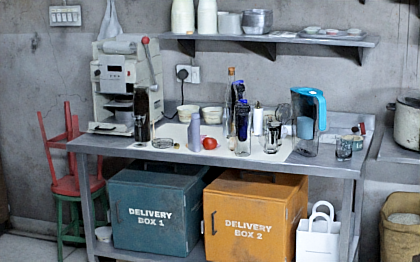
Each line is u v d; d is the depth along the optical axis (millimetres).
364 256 3175
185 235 2767
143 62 2760
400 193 2874
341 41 2554
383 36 2765
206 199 2669
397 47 2767
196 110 3008
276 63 2934
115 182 2758
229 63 2991
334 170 2389
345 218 2482
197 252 2870
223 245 2724
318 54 2869
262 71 2965
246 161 2468
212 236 2725
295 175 2877
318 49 2861
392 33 2750
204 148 2601
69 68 3219
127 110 2981
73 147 2652
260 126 2764
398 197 2872
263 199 2596
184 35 2713
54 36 3175
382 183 3013
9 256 3361
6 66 3318
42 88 3306
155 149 2579
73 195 3080
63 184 3172
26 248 3470
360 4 2739
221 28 2795
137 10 3009
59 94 3291
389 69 2811
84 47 3153
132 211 2775
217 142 2688
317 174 2412
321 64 2882
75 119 2921
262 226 2631
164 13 2981
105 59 2705
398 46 2764
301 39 2593
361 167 2404
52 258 3366
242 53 2957
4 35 3252
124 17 3039
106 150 2613
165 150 2568
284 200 2589
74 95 3269
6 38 3255
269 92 2993
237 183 2763
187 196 2751
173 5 2758
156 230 2783
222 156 2500
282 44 2894
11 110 3412
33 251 3438
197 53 3013
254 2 2855
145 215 2767
